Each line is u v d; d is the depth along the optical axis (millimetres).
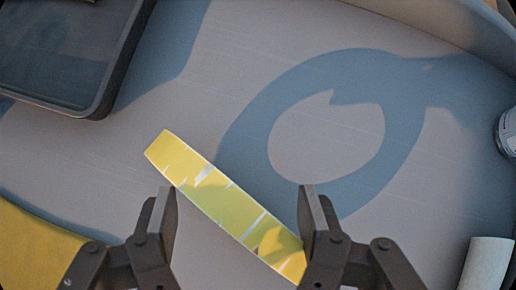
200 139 282
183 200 273
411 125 291
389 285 117
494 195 282
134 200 271
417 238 273
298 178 279
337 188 279
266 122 286
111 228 266
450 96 298
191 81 291
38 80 284
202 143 281
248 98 290
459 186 282
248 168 279
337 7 309
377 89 295
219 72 293
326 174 280
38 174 271
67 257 252
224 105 288
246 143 283
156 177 275
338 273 115
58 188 270
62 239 255
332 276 114
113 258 130
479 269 229
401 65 301
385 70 299
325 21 306
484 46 286
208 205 155
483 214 278
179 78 291
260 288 262
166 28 299
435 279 266
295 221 273
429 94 297
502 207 280
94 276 115
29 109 281
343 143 285
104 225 266
